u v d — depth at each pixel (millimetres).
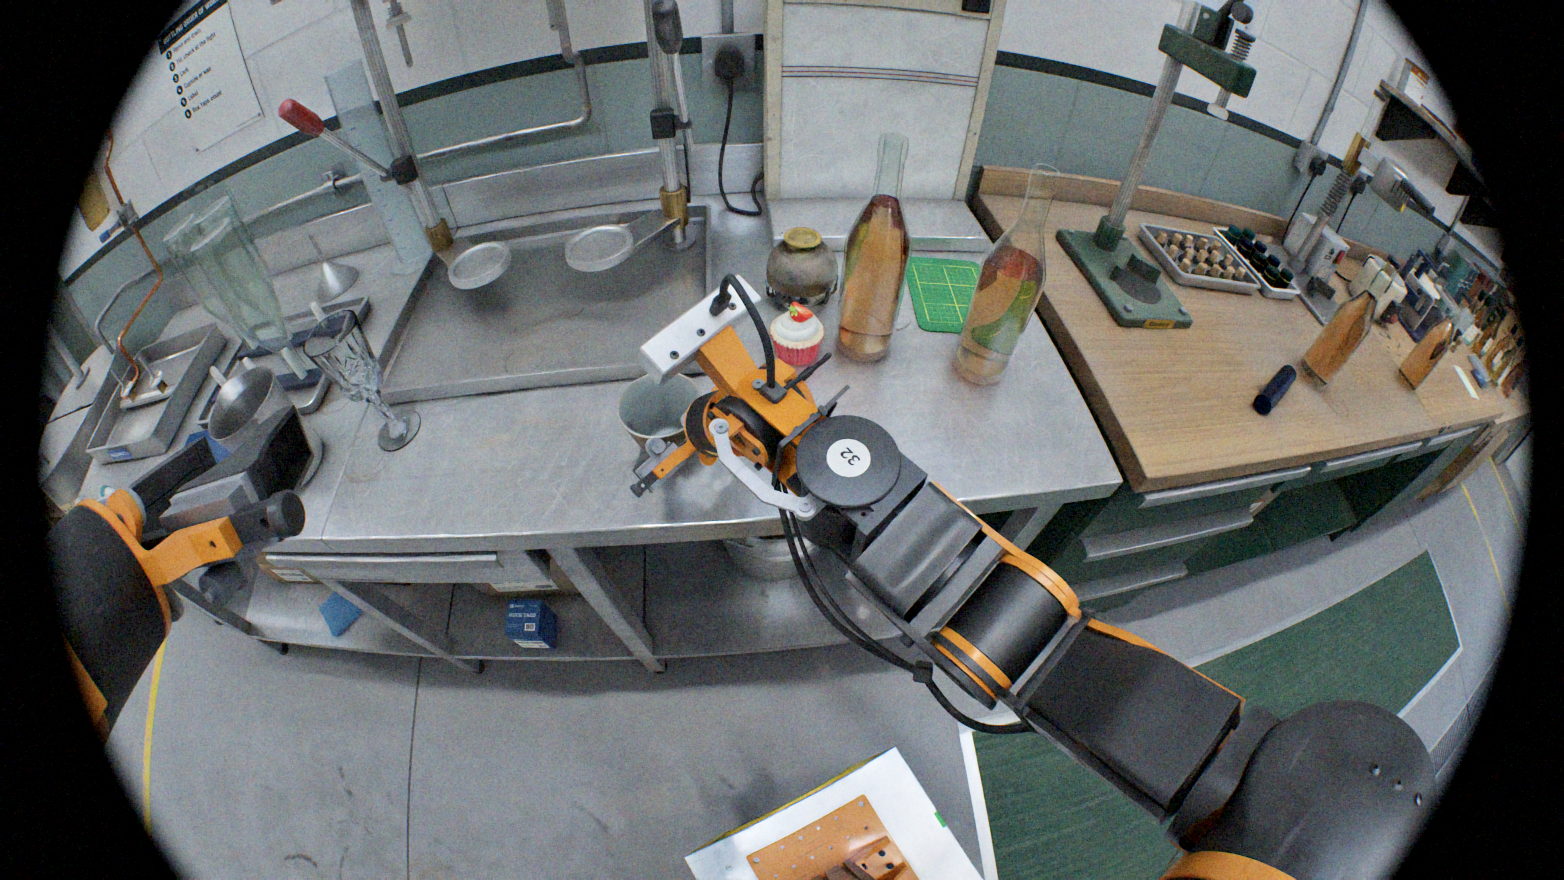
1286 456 627
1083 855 969
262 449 127
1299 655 1211
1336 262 889
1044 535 894
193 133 569
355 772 1016
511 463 599
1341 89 706
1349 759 113
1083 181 974
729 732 1187
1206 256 936
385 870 874
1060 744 231
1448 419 706
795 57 693
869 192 899
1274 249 999
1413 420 692
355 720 1101
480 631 1126
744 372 369
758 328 321
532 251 843
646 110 842
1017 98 864
